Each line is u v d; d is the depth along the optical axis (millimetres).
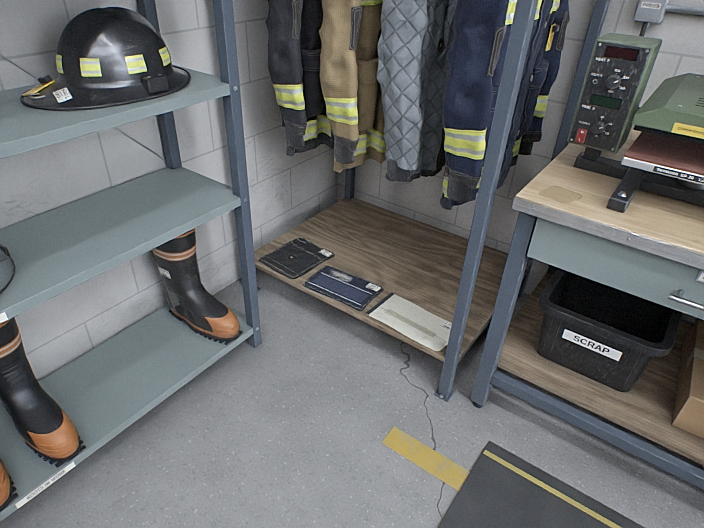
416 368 1785
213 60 1669
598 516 1349
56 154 1365
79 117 1057
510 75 1092
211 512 1330
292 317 1991
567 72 1691
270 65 1552
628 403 1449
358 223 2292
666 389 1498
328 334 1917
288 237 2171
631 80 1161
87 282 1585
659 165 1079
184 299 1701
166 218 1374
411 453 1498
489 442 1537
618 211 1145
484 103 1217
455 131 1294
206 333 1722
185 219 1373
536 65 1494
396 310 1780
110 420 1441
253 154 1982
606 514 1355
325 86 1472
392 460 1476
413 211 2337
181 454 1470
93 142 1437
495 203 2067
